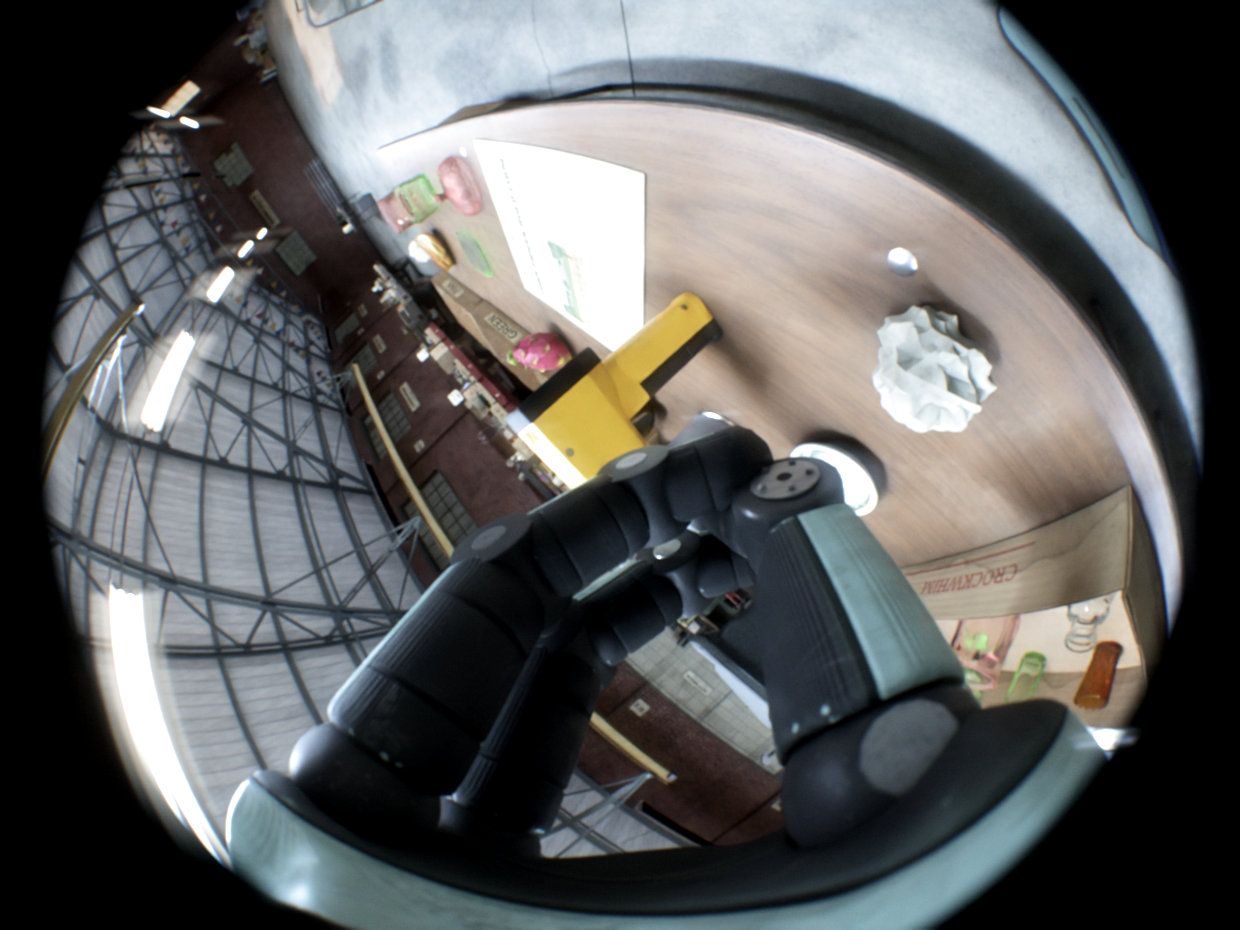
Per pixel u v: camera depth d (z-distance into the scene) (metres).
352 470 8.065
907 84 0.201
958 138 0.214
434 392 9.367
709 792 4.216
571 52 0.580
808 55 0.290
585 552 0.072
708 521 0.092
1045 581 0.074
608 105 0.154
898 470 0.216
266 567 3.514
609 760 4.843
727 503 0.081
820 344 0.205
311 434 7.406
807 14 0.187
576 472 0.229
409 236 4.674
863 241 0.126
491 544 0.069
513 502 7.563
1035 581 0.084
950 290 0.102
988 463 0.133
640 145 0.173
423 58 0.777
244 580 2.876
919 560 0.252
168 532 1.686
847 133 0.410
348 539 6.039
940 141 0.254
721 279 0.233
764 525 0.064
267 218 7.330
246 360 6.159
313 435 7.466
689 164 0.165
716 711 5.048
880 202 0.102
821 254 0.154
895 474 0.222
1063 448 0.072
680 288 0.276
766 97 0.459
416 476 8.186
